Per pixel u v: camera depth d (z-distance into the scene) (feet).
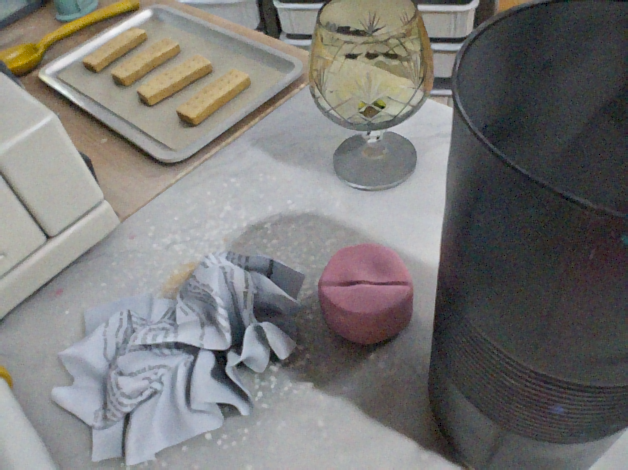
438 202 1.242
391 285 0.985
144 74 1.743
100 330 1.032
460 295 0.572
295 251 1.199
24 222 1.072
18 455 0.854
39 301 1.196
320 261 1.169
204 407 0.892
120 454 0.903
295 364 1.018
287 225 1.254
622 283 0.389
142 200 1.372
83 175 1.128
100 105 1.678
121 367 0.894
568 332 0.461
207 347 0.926
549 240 0.400
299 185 1.338
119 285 1.198
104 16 2.027
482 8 3.633
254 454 0.917
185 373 0.962
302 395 0.976
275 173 1.378
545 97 0.632
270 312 1.081
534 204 0.389
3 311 1.126
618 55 0.575
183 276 1.192
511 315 0.499
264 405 0.971
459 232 0.517
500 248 0.455
